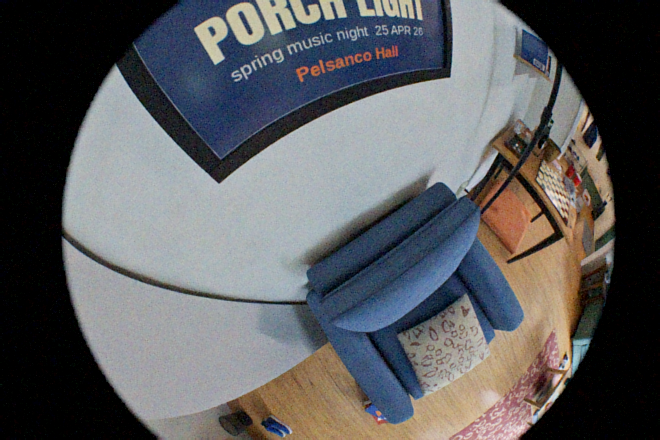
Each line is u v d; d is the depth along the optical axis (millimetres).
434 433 484
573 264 530
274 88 138
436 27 104
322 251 566
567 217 314
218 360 255
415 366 524
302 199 329
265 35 80
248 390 254
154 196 140
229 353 303
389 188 476
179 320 230
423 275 380
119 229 108
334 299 408
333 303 402
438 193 508
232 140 159
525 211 954
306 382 962
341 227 505
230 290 440
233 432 568
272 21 68
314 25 89
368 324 394
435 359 489
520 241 892
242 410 844
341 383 922
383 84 184
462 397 610
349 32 108
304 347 651
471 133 476
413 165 446
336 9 75
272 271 490
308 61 127
